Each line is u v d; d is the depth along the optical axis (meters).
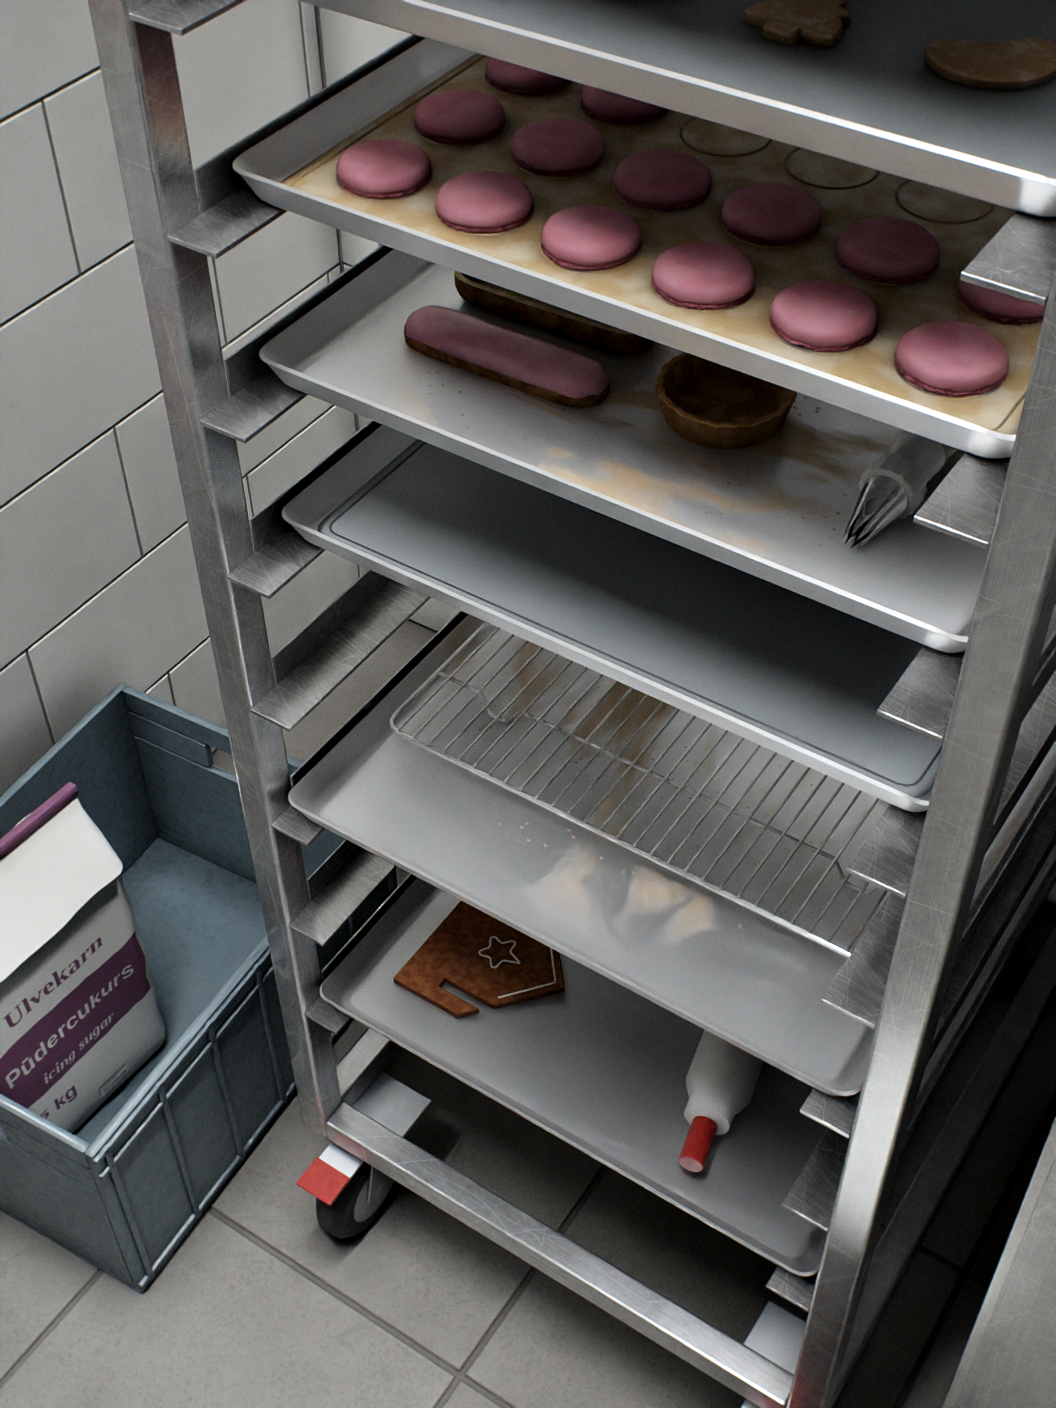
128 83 0.753
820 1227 1.016
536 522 0.975
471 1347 1.380
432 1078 1.556
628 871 1.067
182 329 0.839
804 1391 1.161
